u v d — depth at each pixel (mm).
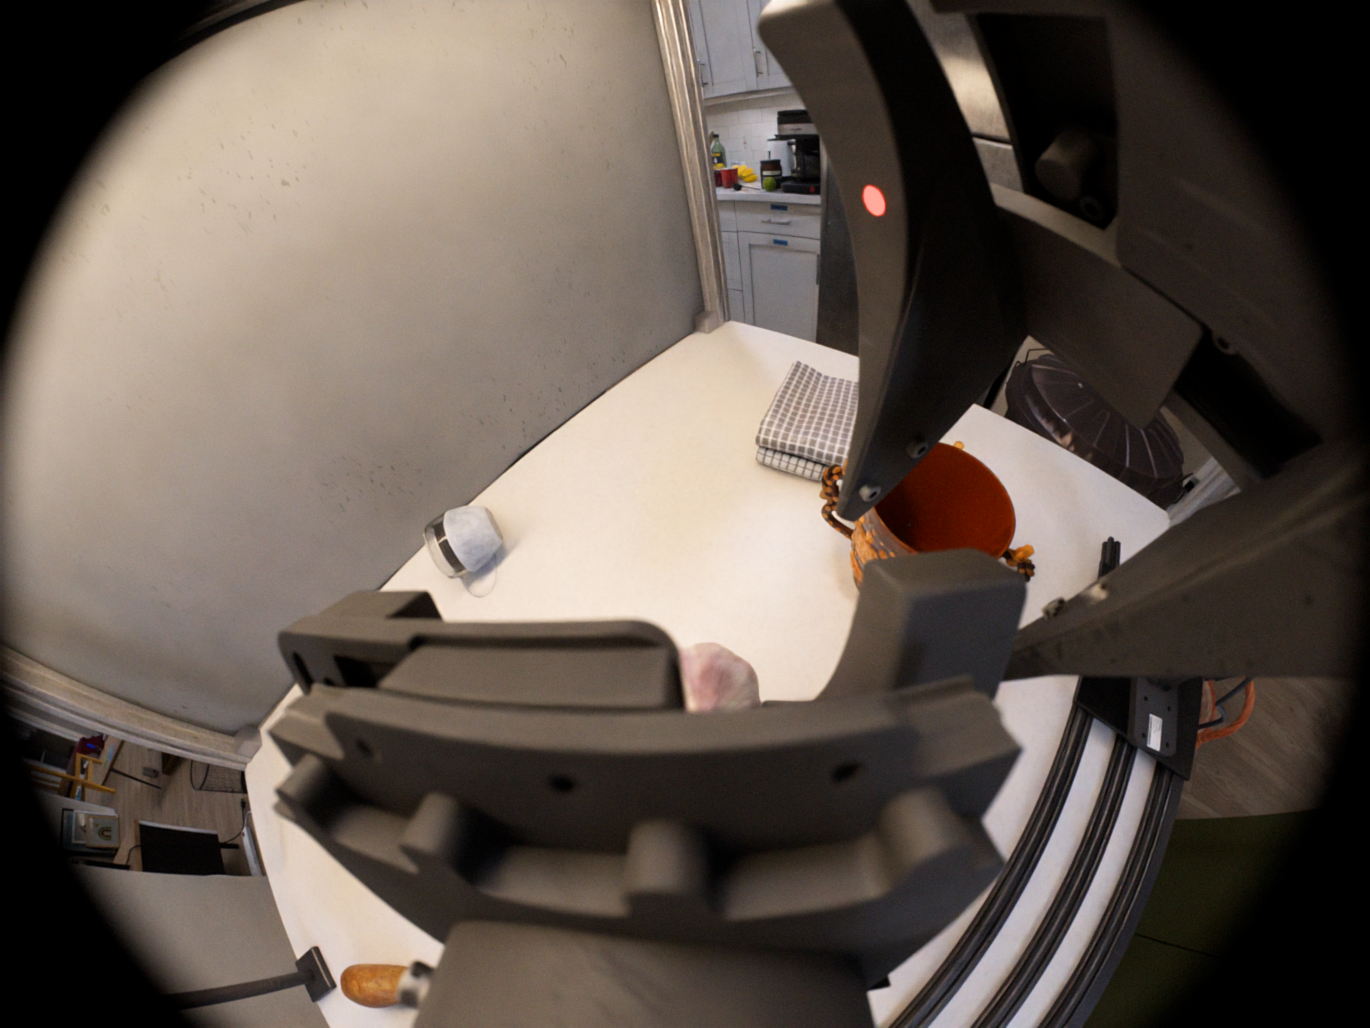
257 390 259
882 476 97
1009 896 166
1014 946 144
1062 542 351
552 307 509
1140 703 200
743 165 1446
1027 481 411
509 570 474
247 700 351
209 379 210
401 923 222
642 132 421
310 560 392
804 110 855
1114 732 219
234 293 196
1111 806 171
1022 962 129
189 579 249
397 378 390
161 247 111
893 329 59
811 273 1396
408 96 206
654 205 522
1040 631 54
